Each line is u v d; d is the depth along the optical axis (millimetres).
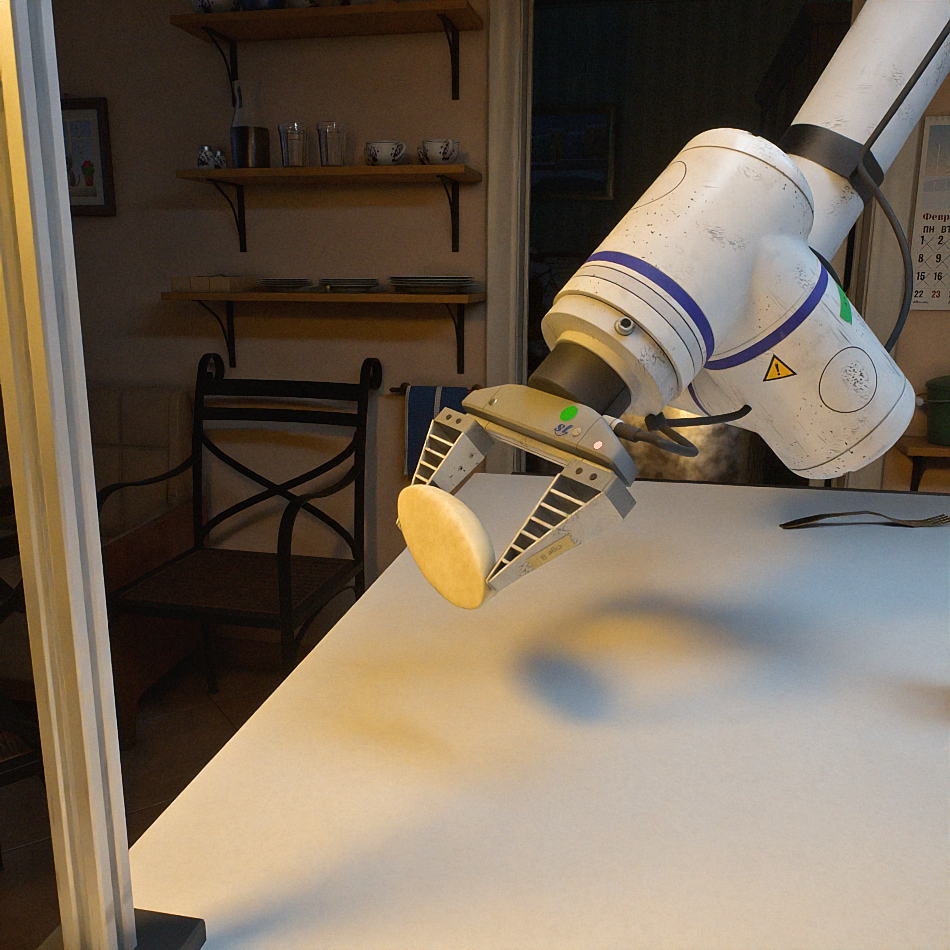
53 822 340
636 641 704
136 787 2133
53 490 309
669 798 495
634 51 5976
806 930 396
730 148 552
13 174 286
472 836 461
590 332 534
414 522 544
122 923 360
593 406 532
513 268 2339
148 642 2358
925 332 2189
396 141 2156
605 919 402
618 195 6193
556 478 503
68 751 337
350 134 2363
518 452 2503
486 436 588
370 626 731
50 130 294
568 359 538
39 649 324
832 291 574
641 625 735
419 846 453
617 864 440
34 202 288
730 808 486
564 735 561
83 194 2540
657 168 6105
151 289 2570
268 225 2460
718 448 2471
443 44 2268
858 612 765
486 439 589
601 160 6157
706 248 531
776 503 1122
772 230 547
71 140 2512
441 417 601
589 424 512
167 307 2572
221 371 2546
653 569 873
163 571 2281
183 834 461
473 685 628
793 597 800
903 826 471
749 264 543
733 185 541
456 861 441
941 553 926
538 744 550
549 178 6251
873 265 2166
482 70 2262
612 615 756
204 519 2625
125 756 2268
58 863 344
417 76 2297
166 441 2537
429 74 2290
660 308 522
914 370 2213
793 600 792
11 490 1243
